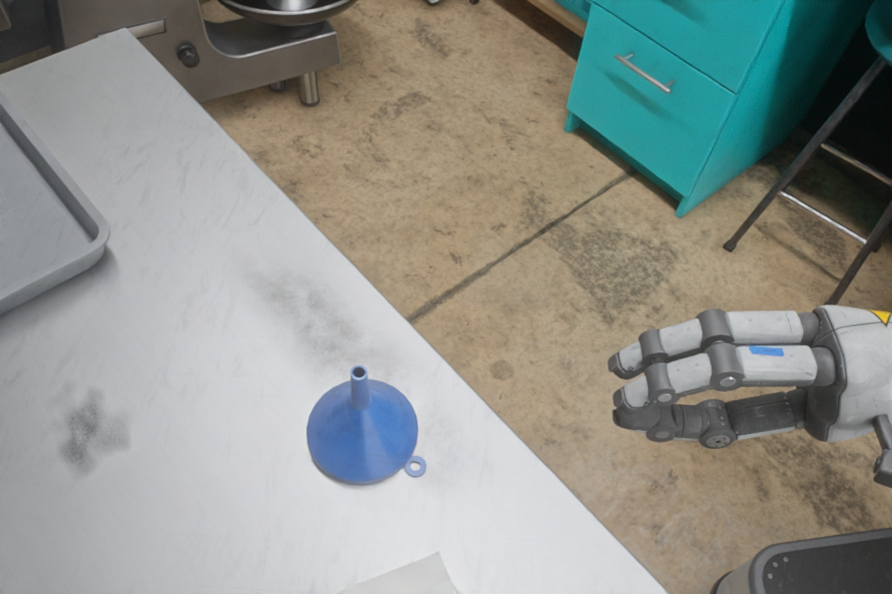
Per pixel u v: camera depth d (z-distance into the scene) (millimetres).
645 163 1951
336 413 569
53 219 713
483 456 599
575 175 2061
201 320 660
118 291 673
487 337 1735
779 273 1898
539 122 2180
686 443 1606
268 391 623
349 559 547
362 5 2467
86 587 525
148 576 532
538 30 2441
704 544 1480
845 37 1894
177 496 567
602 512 1506
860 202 2063
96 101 816
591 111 2007
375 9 2458
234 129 2091
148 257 697
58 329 646
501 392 1653
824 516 1528
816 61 1864
